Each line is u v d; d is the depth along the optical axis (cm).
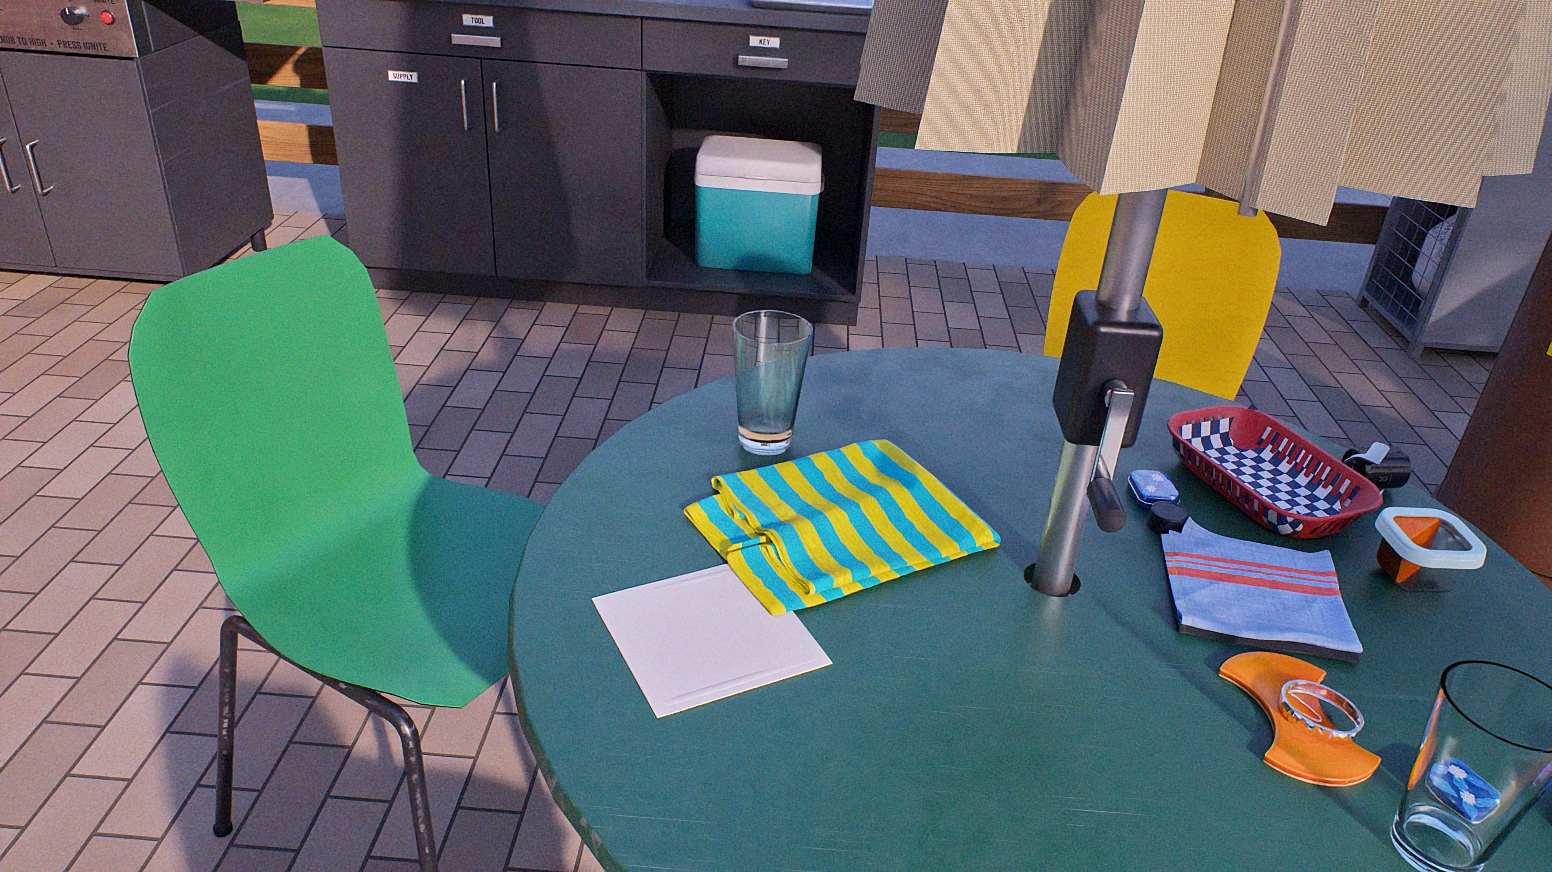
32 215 300.3
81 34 276.8
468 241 319.0
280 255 145.4
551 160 305.7
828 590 105.1
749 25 285.1
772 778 85.5
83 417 262.1
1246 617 104.9
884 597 105.6
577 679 93.6
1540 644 105.6
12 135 289.3
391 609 142.6
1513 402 230.8
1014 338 333.2
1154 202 88.4
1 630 198.4
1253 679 97.4
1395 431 296.7
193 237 310.3
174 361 135.2
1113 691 96.3
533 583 104.2
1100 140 67.5
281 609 140.8
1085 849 81.5
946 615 103.9
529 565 106.5
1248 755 90.7
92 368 282.7
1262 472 129.5
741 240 330.4
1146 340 90.9
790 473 121.1
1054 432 135.5
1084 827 83.3
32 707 183.1
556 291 333.1
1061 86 72.8
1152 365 92.2
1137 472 125.2
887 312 344.1
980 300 356.9
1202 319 195.5
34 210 299.5
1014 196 377.4
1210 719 94.1
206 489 140.7
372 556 152.9
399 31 290.4
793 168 318.4
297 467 152.5
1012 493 122.9
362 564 151.2
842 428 133.1
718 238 330.5
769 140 337.6
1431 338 333.2
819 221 369.5
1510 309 327.3
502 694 192.3
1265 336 346.0
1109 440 92.9
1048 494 123.2
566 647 96.9
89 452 249.5
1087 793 86.2
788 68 290.0
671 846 79.5
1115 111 65.8
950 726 91.5
